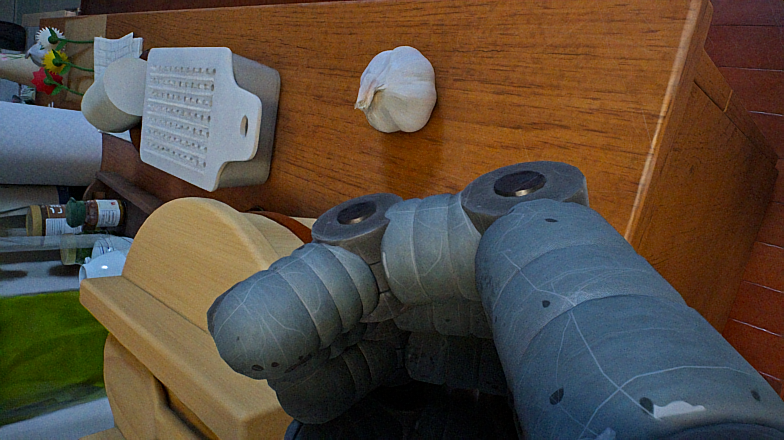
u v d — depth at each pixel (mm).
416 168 296
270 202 409
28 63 1002
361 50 329
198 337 202
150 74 458
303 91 376
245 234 192
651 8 203
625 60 211
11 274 693
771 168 712
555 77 234
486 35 260
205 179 378
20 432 409
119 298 243
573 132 228
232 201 455
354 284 54
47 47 865
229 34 458
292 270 52
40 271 722
